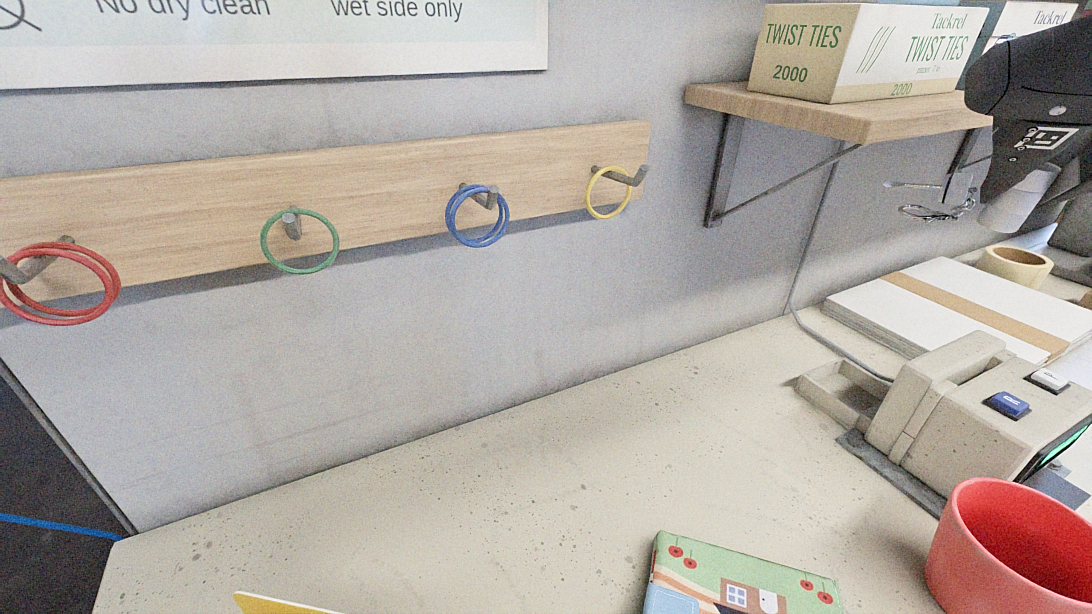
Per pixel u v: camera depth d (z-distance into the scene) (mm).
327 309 429
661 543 424
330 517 467
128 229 317
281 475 496
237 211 341
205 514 468
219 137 331
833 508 483
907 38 386
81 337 353
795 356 698
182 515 466
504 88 404
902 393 499
